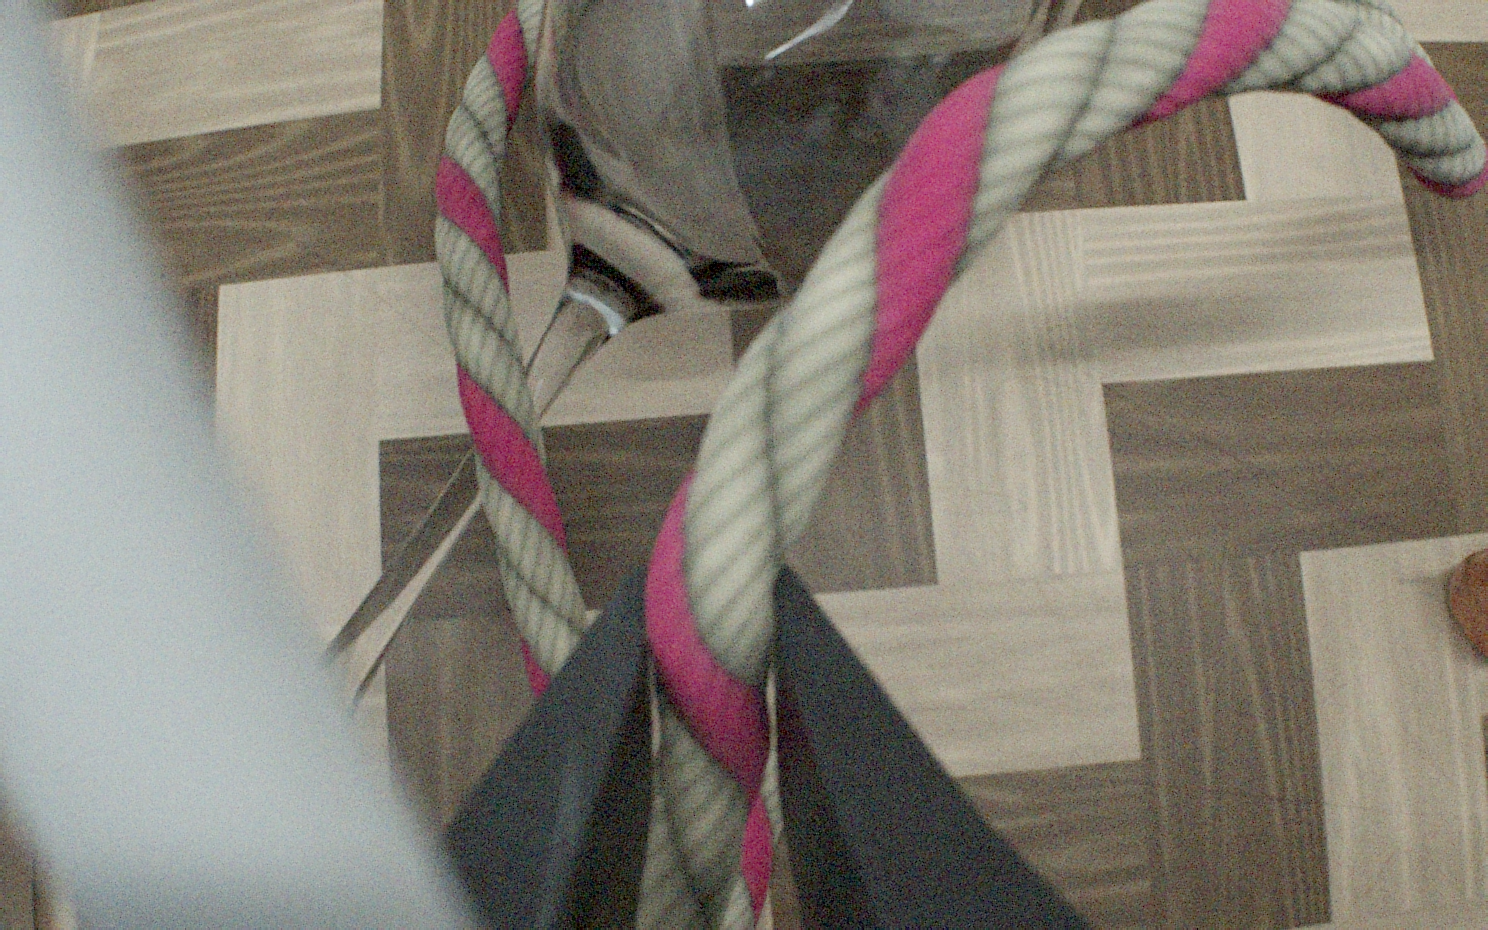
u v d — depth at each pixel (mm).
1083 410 235
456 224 198
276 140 251
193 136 252
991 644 228
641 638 105
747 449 100
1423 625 225
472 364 188
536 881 79
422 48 253
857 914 82
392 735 229
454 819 85
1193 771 222
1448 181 158
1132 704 225
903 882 79
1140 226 240
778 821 216
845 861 84
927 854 81
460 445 238
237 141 251
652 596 104
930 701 226
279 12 256
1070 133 105
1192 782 222
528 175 247
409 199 247
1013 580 230
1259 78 119
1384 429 232
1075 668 226
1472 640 218
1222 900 218
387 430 239
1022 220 241
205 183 250
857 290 100
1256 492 231
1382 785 220
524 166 247
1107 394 235
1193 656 226
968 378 236
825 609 230
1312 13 122
